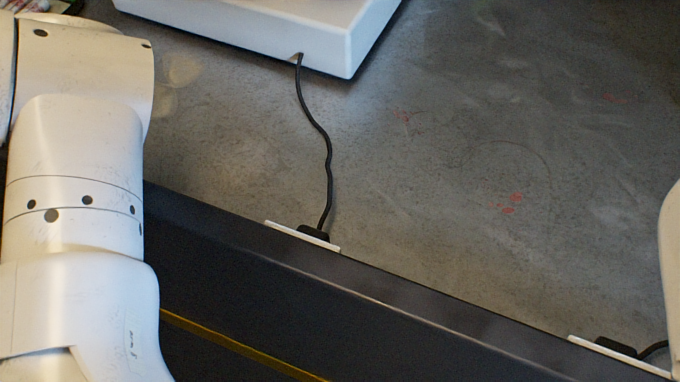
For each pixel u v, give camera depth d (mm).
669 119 902
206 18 976
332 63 933
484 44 1001
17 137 413
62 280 368
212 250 706
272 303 737
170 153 895
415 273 775
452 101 935
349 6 914
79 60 427
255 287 726
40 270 371
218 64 994
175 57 1006
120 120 432
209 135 912
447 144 889
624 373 595
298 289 686
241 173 871
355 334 704
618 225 806
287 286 692
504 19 1033
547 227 807
